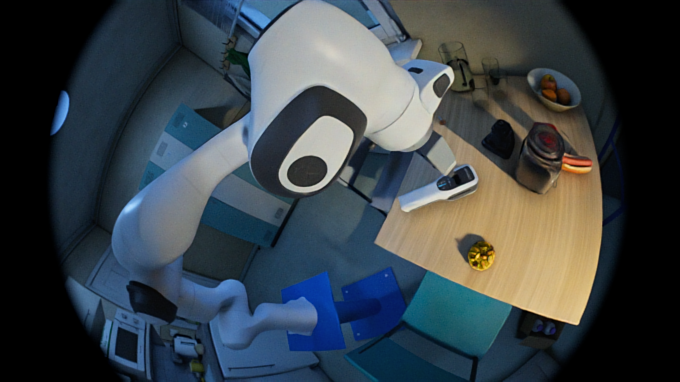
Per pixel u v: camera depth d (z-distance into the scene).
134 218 0.102
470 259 0.297
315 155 0.125
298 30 0.078
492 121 0.394
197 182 0.189
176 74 1.181
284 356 0.841
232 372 0.479
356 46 0.094
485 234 0.308
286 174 0.128
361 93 0.119
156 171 1.044
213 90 1.565
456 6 0.289
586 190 0.116
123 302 0.459
